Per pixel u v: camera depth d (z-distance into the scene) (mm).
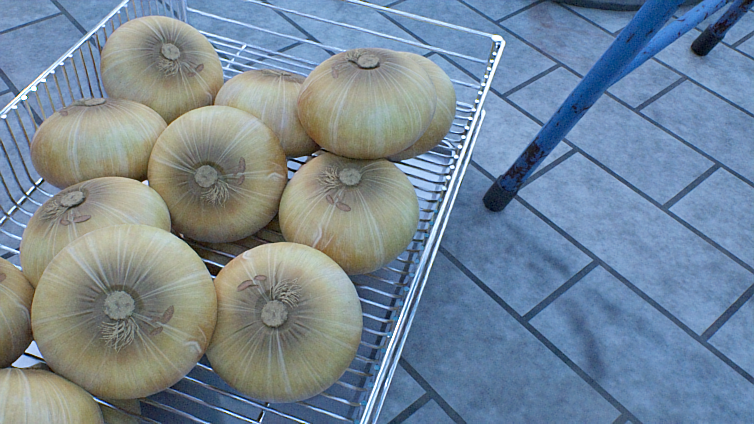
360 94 435
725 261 603
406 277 543
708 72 790
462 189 641
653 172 673
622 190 654
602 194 648
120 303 346
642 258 599
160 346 351
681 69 791
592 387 513
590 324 550
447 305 554
